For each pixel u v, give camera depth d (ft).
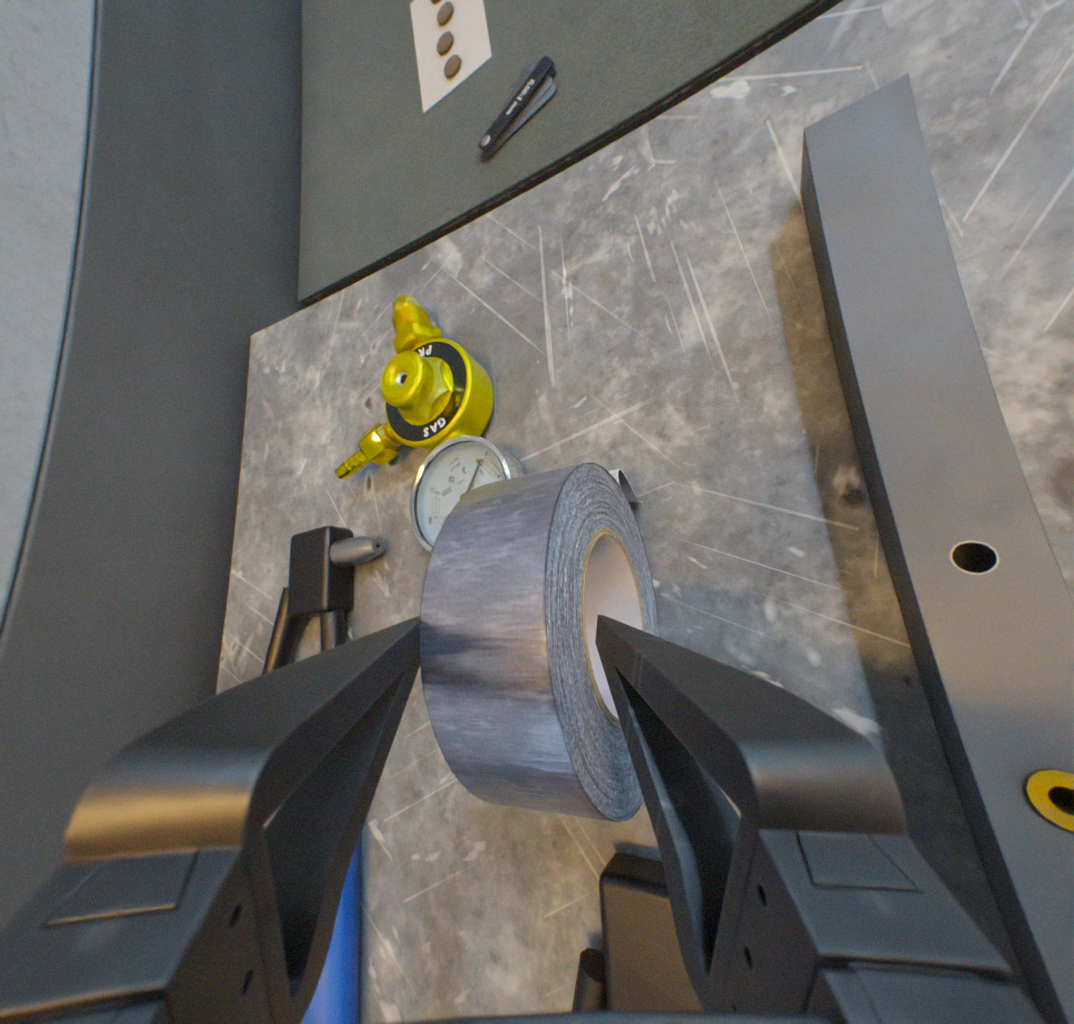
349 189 1.495
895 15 0.710
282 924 0.277
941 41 0.677
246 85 1.561
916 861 0.209
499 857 0.738
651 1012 0.172
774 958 0.207
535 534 0.413
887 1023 0.167
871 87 0.704
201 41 1.460
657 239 0.813
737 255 0.743
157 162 1.273
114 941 0.177
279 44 1.718
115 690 1.004
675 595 0.688
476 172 1.246
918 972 0.180
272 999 0.240
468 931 0.740
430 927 0.769
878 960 0.180
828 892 0.195
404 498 0.972
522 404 0.878
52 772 0.921
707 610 0.665
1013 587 0.461
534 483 0.482
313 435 1.147
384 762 0.364
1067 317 0.562
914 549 0.497
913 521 0.501
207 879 0.192
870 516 0.601
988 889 0.509
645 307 0.799
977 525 0.480
